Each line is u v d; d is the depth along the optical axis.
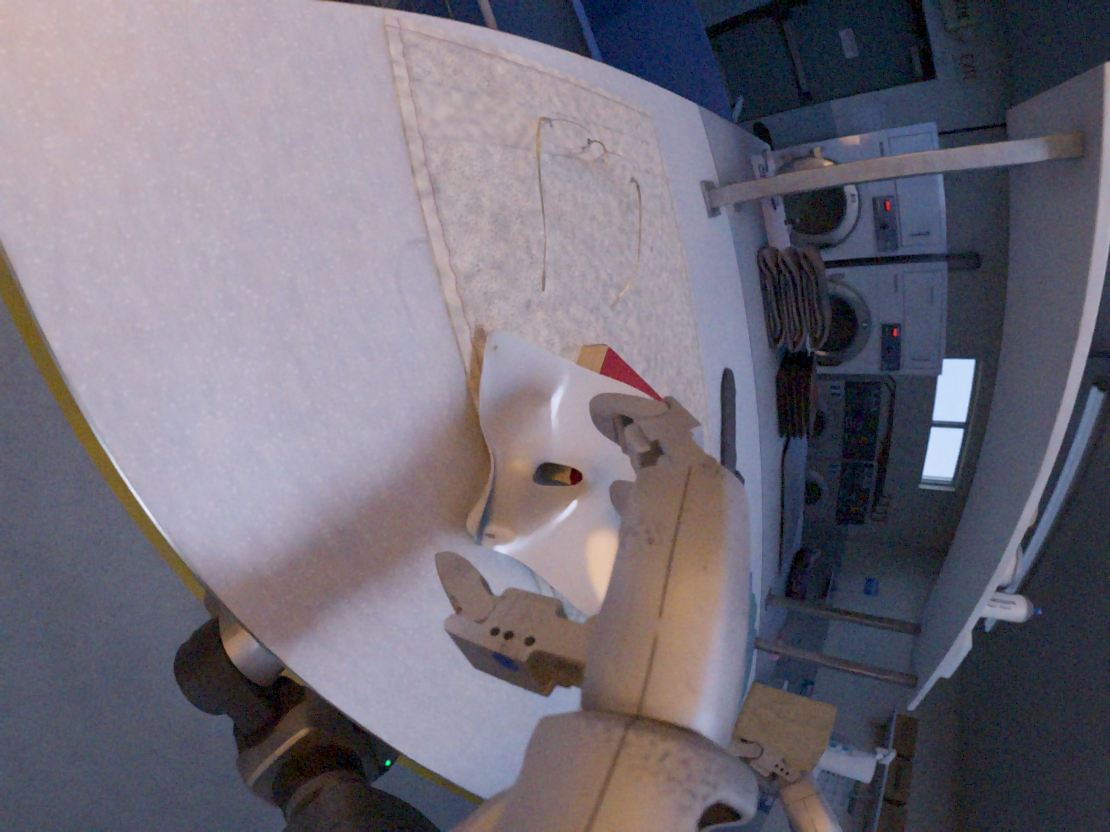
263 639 0.138
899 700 2.304
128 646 0.502
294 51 0.126
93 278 0.085
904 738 1.877
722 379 0.574
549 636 0.104
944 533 3.270
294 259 0.150
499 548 0.231
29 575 0.370
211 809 0.550
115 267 0.091
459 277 0.218
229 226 0.124
